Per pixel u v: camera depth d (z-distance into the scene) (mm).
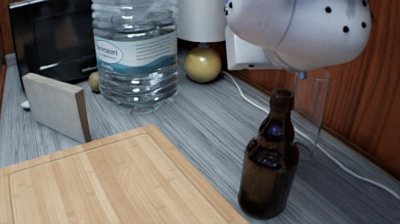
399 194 396
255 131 567
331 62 227
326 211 384
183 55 940
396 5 356
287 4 193
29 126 568
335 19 191
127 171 430
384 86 419
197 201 381
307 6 194
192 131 565
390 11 370
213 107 647
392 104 412
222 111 633
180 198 386
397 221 347
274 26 204
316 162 482
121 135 511
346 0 189
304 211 387
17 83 765
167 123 589
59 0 625
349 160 483
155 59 573
